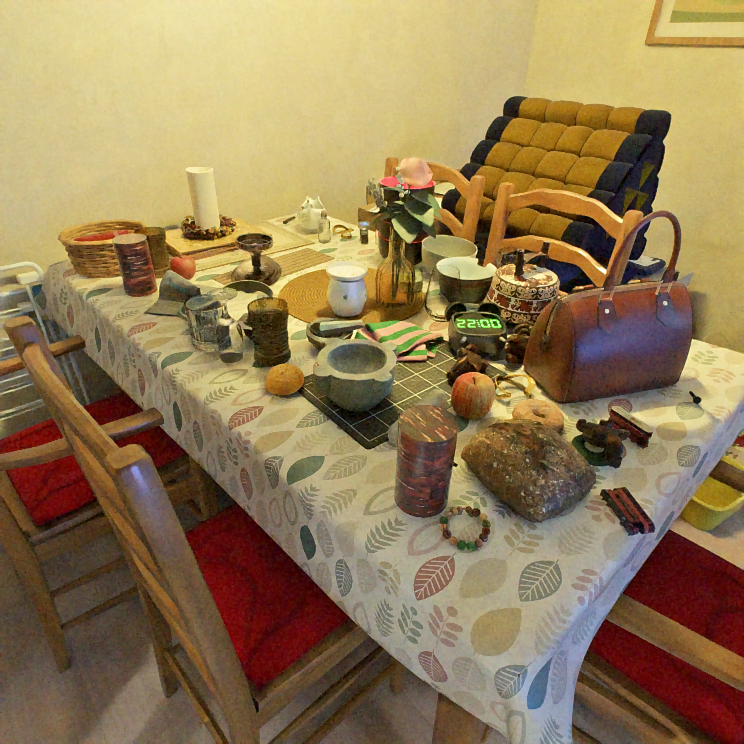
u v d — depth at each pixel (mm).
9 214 1390
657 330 908
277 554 1000
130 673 1267
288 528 827
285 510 811
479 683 576
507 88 2453
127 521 599
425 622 611
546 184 1616
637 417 906
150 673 1268
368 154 2085
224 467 947
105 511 886
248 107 1688
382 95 2008
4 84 1271
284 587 943
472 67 2251
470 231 1554
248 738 821
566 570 636
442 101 2222
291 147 1849
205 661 664
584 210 1299
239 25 1564
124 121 1474
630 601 752
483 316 1107
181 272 1339
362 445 824
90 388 1743
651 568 991
